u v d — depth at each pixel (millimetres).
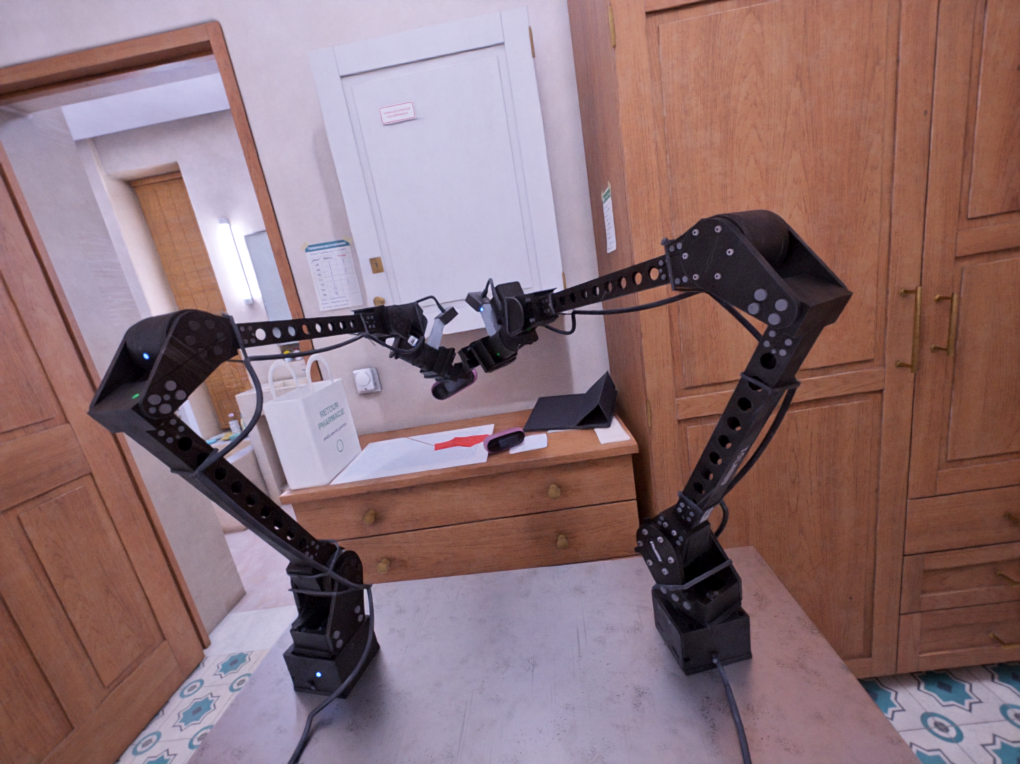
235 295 3152
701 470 507
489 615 718
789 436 1000
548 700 556
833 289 371
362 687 623
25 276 1341
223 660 1739
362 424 1505
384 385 1468
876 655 1147
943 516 1041
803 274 394
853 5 789
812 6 790
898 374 956
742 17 797
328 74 1050
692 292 491
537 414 1315
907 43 800
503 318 789
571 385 1455
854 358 951
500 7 1188
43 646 1240
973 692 1161
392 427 1506
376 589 835
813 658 551
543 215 1121
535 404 1376
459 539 1129
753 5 792
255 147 1295
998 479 1014
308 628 637
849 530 1058
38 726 1202
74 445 1403
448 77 1048
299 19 1205
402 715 570
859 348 946
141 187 3244
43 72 1251
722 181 867
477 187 1109
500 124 1072
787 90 825
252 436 2999
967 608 1105
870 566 1087
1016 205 867
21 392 1285
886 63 814
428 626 717
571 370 1442
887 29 801
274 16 1204
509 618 704
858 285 912
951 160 847
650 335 945
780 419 446
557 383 1454
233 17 1207
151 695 1523
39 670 1228
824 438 1000
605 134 979
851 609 1115
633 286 523
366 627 663
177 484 1861
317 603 666
